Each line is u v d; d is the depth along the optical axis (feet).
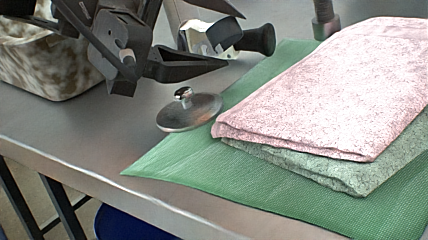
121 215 4.280
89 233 6.268
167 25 2.700
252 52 2.222
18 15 1.707
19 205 5.504
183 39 2.176
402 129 1.437
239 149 1.687
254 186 1.522
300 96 1.651
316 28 2.127
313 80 1.708
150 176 1.684
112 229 4.183
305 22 2.332
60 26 1.726
